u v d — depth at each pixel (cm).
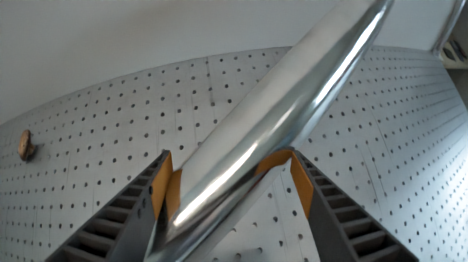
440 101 34.7
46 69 25.9
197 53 34.5
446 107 34.0
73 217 21.8
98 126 28.5
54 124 28.4
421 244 20.4
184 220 12.6
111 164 25.8
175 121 29.3
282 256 21.6
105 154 26.5
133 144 27.4
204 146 14.6
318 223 10.0
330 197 9.9
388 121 30.6
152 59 32.9
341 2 18.5
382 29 37.1
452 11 32.3
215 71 33.8
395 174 26.0
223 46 34.6
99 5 23.1
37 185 22.9
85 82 31.4
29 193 22.0
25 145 22.8
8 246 16.7
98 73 31.2
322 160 27.1
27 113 29.4
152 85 32.3
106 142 27.4
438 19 35.0
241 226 23.2
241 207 13.9
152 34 29.5
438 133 30.0
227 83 32.7
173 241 12.3
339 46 15.9
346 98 32.4
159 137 28.1
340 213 8.9
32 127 27.9
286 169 26.5
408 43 41.5
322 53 15.6
